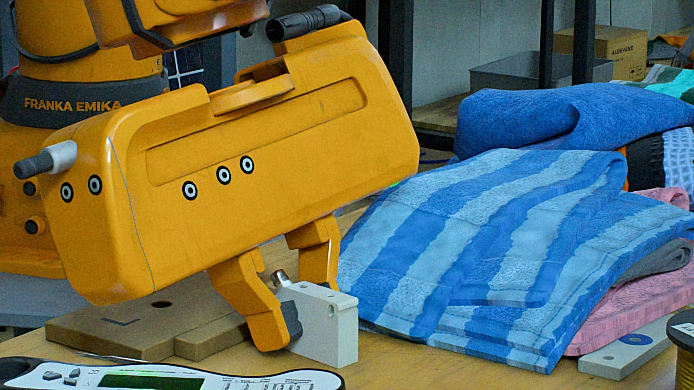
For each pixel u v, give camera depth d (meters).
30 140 1.196
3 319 1.111
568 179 0.803
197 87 0.653
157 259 0.633
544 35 3.909
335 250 0.721
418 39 4.547
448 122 4.306
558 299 0.707
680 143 0.917
